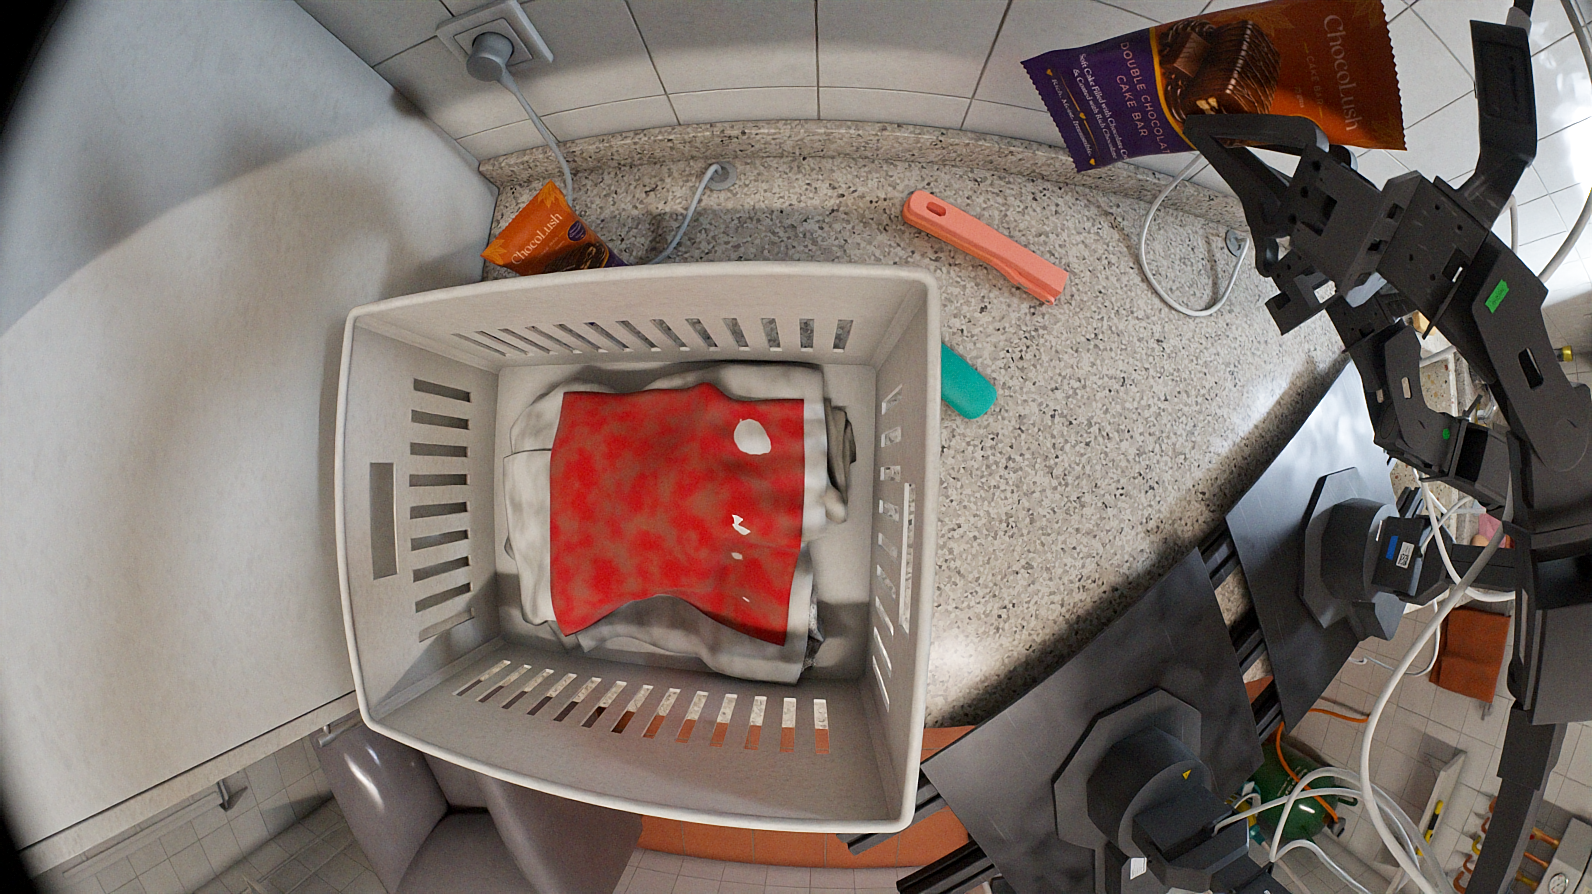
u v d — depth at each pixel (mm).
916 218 477
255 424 210
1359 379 447
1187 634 447
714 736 1394
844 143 465
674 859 1365
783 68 366
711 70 364
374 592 307
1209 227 493
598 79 355
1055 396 493
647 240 493
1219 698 447
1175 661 447
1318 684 447
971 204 493
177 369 133
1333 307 220
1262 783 1193
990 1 270
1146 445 493
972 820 447
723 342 420
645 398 434
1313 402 493
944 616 493
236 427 191
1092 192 493
